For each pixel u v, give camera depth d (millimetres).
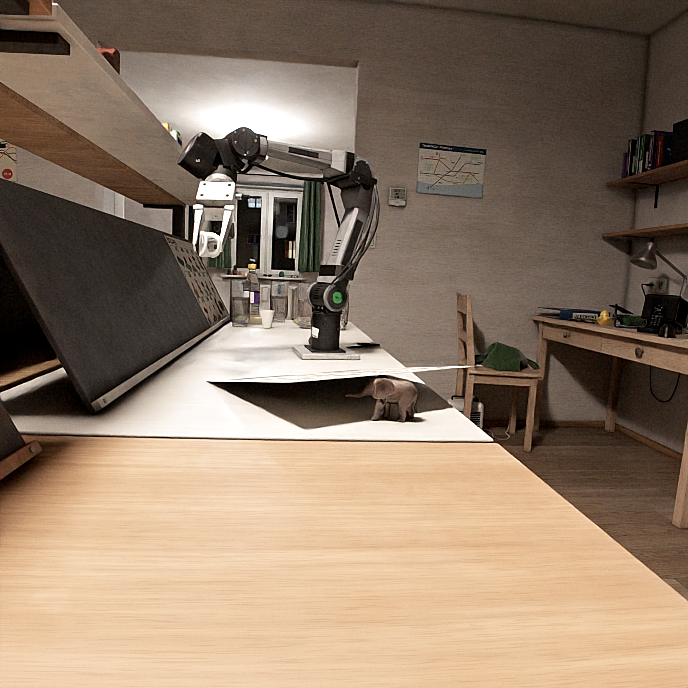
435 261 3119
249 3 2818
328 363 1051
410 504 405
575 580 305
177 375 859
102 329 737
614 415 3247
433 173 3047
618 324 2726
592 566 322
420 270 3117
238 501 395
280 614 264
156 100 4785
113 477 427
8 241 586
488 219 3118
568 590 295
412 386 638
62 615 251
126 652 230
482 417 2963
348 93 4417
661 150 2698
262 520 366
